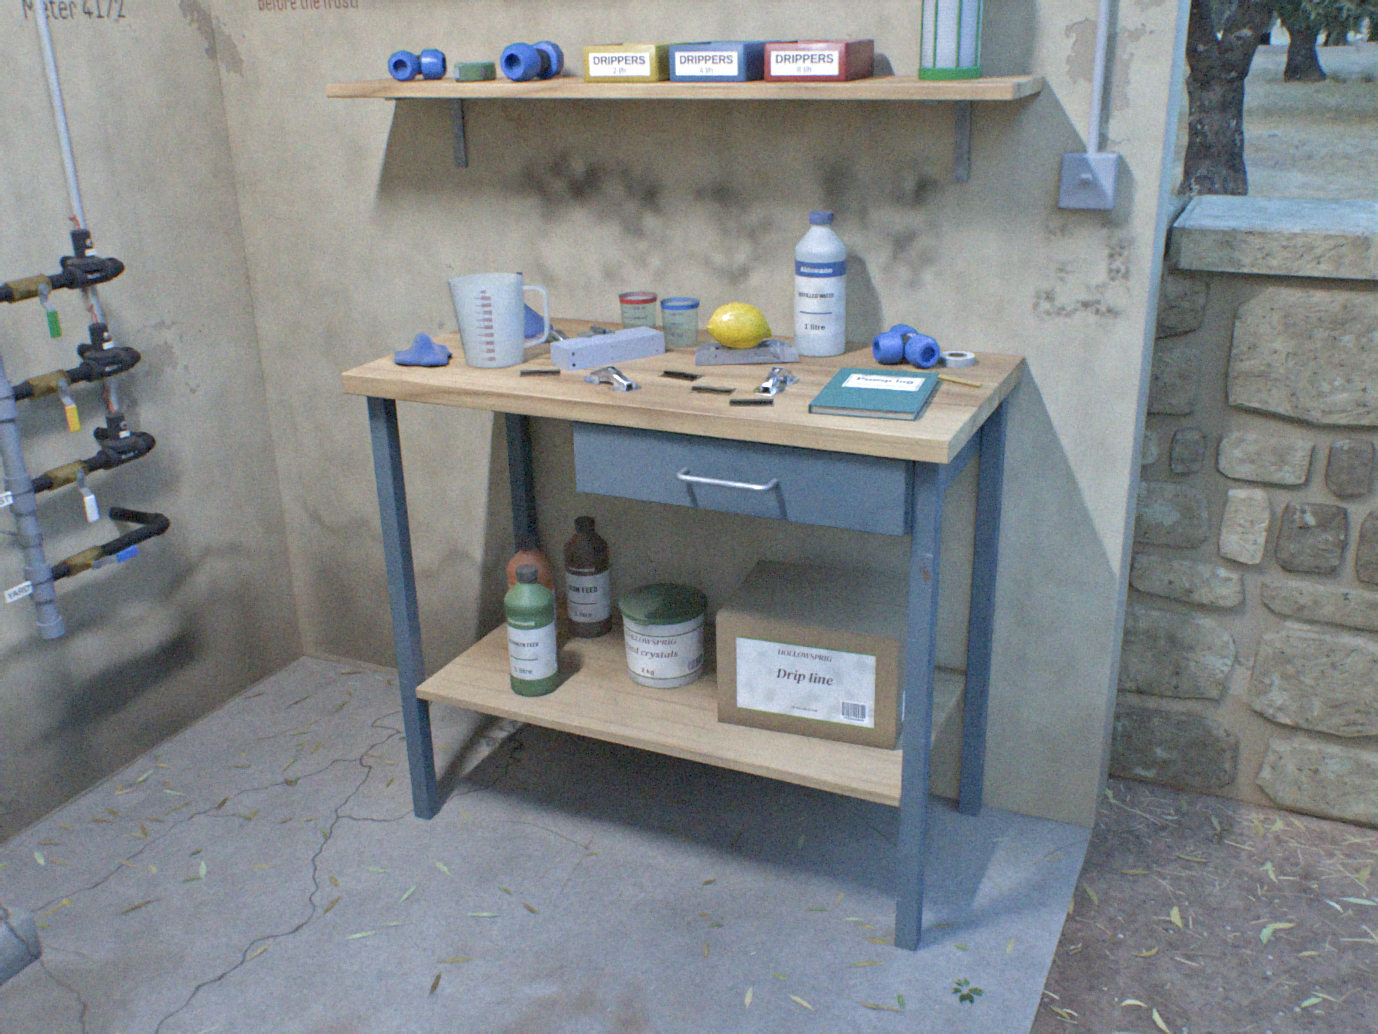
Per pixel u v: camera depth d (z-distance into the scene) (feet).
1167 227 7.246
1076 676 7.551
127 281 8.224
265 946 7.030
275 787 8.485
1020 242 6.860
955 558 7.622
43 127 7.544
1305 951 6.816
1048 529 7.324
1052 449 7.161
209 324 8.888
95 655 8.391
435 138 8.148
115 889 7.531
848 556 7.913
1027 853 7.631
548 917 7.202
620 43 7.282
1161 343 7.389
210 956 6.973
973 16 6.207
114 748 8.635
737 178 7.401
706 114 7.350
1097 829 7.857
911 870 6.700
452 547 9.214
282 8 8.299
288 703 9.517
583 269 8.018
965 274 7.039
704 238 7.610
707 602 7.702
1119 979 6.657
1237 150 29.698
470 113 7.984
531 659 7.533
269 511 9.662
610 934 7.057
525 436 8.504
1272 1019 6.375
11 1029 6.501
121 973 6.866
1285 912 7.108
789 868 7.556
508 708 7.509
